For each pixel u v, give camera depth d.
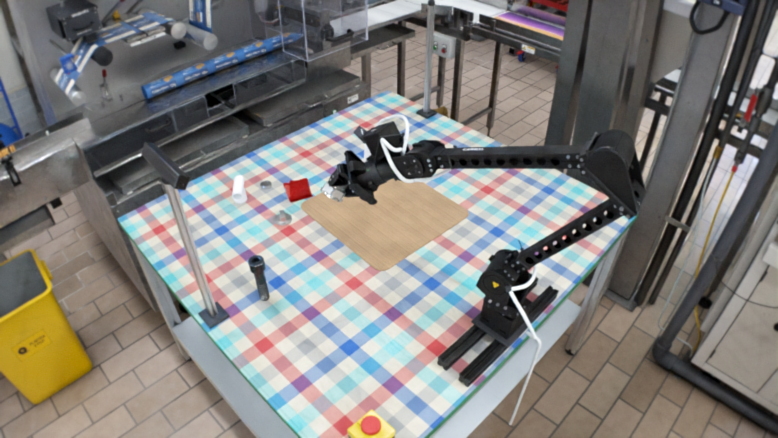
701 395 1.870
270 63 2.105
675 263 2.463
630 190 0.811
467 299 1.323
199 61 2.147
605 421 1.817
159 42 2.005
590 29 1.804
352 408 1.083
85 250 2.520
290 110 2.105
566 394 1.919
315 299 1.321
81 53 1.596
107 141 1.833
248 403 1.640
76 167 1.697
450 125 1.992
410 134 1.939
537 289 1.347
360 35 2.698
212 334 1.228
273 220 1.558
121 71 1.939
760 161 1.353
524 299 1.177
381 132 1.071
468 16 2.521
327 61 2.261
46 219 1.742
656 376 1.959
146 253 1.442
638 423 1.800
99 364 1.988
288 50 2.212
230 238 1.495
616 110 1.868
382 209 1.595
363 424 0.972
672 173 1.836
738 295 1.549
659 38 1.716
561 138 2.161
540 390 1.938
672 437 1.740
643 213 2.012
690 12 1.455
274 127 2.072
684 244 2.571
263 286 1.279
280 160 1.806
